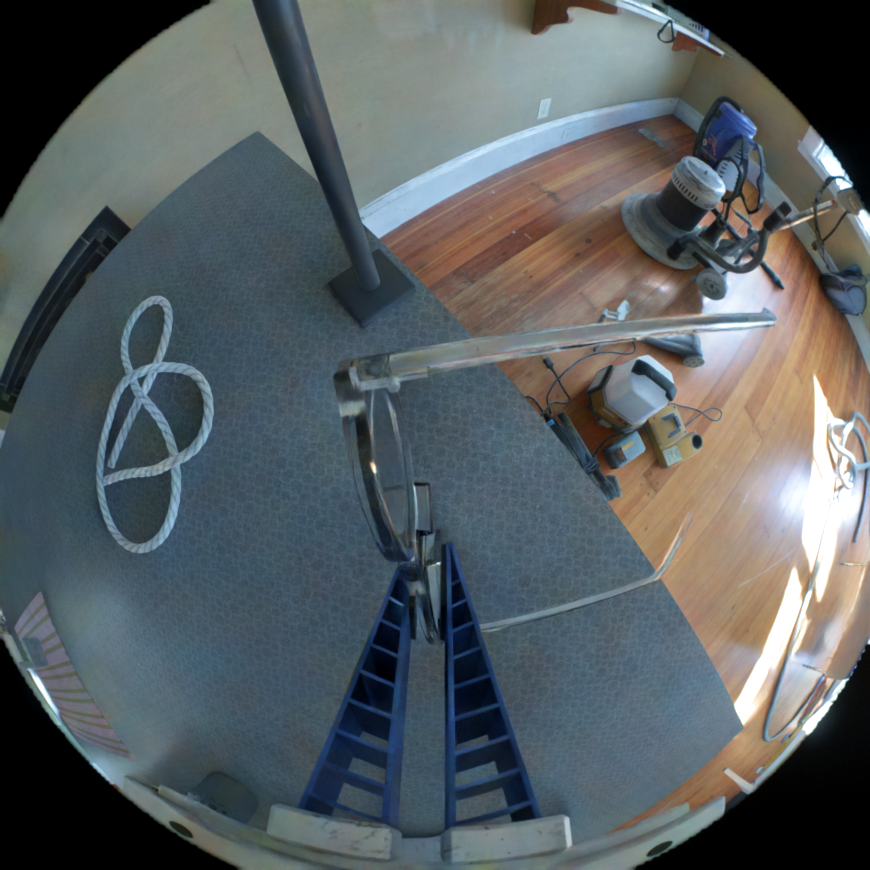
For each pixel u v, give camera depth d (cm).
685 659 24.5
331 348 30.4
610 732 23.4
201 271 32.6
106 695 23.4
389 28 46.9
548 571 26.8
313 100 11.1
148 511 28.2
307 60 8.7
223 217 34.0
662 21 30.3
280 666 25.6
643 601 25.9
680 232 110.7
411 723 24.6
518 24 56.9
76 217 37.0
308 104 11.2
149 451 29.2
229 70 36.7
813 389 112.3
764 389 113.0
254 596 26.8
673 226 110.2
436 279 122.6
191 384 30.3
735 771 71.3
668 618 25.5
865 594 53.8
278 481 28.5
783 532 101.9
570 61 81.6
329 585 27.0
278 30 6.2
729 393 113.1
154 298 31.3
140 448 29.3
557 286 121.3
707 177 83.8
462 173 120.5
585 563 26.8
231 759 23.1
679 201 98.3
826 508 101.5
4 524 27.7
